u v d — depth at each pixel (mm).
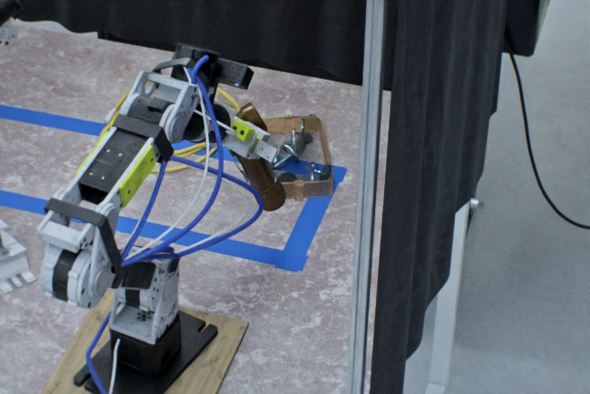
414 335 2356
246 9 2935
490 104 2648
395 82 1777
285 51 2952
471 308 3780
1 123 2831
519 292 3826
